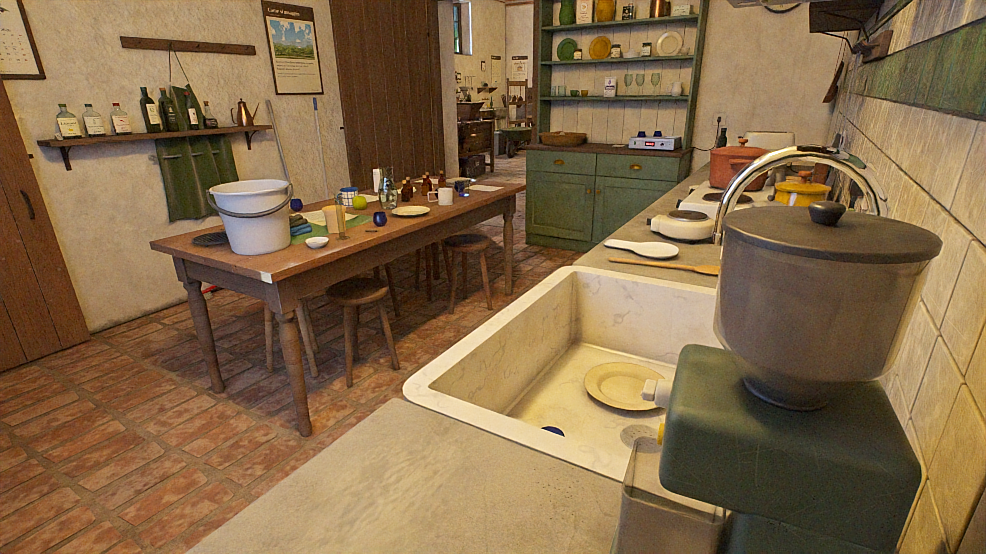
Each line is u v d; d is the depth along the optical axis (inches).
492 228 200.06
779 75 137.84
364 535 20.34
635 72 156.31
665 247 54.13
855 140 62.10
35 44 98.74
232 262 70.70
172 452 77.65
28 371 100.93
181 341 112.31
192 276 82.08
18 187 97.47
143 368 101.47
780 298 12.31
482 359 36.36
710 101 148.58
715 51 143.89
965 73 22.74
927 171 25.69
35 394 93.12
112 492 69.88
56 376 99.20
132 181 118.10
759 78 140.45
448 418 27.55
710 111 149.42
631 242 56.08
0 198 95.45
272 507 21.78
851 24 89.03
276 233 74.33
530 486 22.72
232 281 75.98
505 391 40.59
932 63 29.47
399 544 19.91
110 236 116.22
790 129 140.45
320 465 24.19
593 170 156.62
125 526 64.45
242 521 21.09
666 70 151.56
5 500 68.75
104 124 111.39
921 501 17.70
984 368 14.86
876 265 11.21
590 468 23.86
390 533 20.41
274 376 97.85
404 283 144.25
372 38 166.36
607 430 38.79
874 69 57.22
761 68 139.47
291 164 154.59
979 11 22.53
